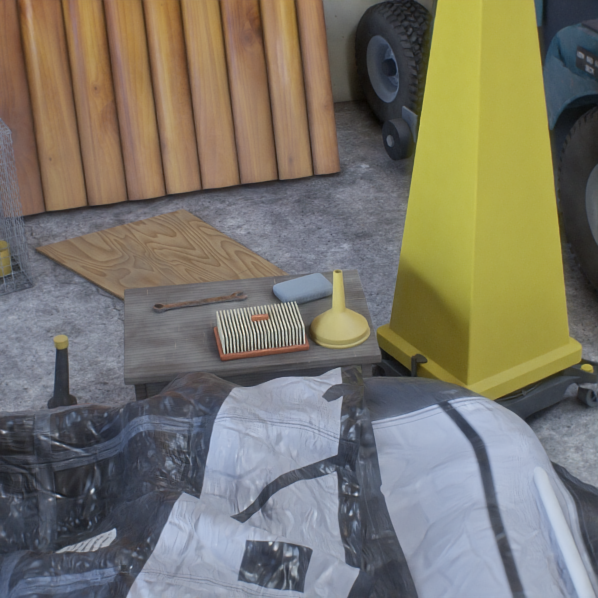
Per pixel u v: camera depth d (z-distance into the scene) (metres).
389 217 3.645
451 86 2.534
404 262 2.791
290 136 3.808
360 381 2.262
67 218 3.723
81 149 3.725
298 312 2.440
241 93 3.760
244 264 3.446
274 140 3.824
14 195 3.338
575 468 2.707
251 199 3.769
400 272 2.811
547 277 2.715
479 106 2.483
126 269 3.450
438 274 2.700
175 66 3.708
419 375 2.797
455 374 2.723
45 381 3.054
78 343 3.183
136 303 2.579
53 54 3.639
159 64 3.702
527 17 2.474
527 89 2.529
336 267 3.431
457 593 1.947
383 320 3.211
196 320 2.518
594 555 1.960
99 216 3.724
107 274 3.433
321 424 2.161
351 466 2.167
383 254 3.477
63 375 2.634
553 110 3.181
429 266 2.720
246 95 3.762
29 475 2.176
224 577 1.859
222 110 3.760
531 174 2.603
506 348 2.719
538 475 2.098
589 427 2.820
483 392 2.694
